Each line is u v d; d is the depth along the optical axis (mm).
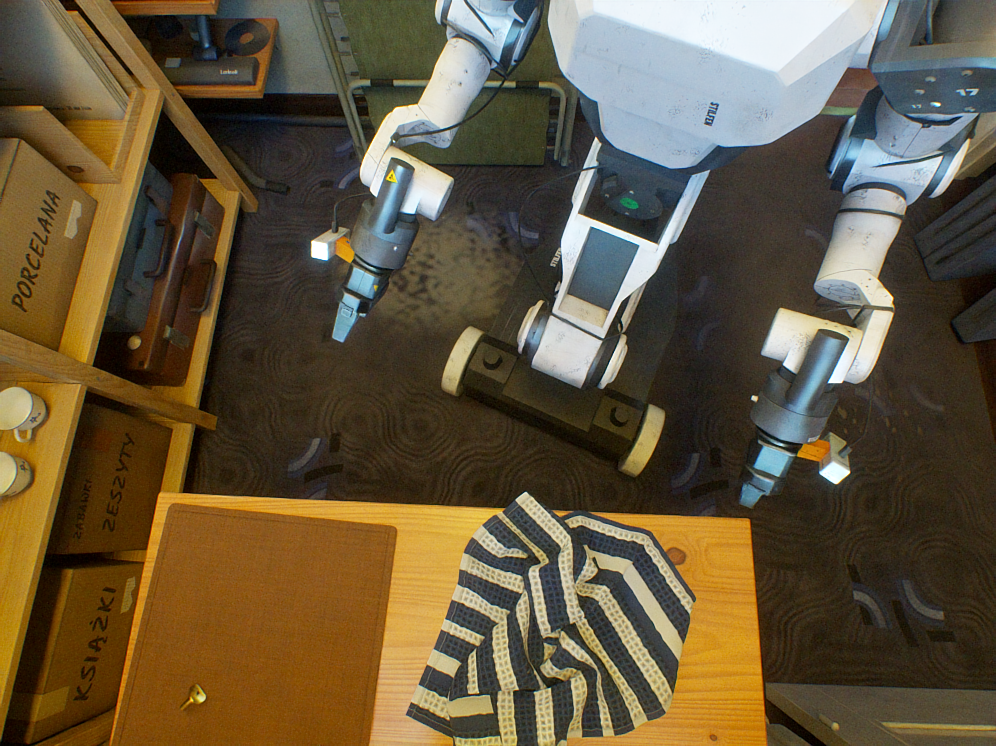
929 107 455
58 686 1058
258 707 674
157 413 1328
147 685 683
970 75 390
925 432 1497
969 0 381
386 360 1596
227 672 686
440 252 1690
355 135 1655
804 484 1466
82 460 1118
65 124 1214
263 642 695
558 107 1592
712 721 660
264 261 1699
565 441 1516
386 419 1546
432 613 704
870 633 1358
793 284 1633
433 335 1615
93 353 1079
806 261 1654
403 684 681
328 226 1729
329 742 661
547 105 1529
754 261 1657
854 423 1510
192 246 1456
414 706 671
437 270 1675
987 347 1557
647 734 658
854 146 640
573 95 1483
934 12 414
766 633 1365
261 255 1705
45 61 1081
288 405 1565
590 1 433
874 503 1447
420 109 716
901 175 631
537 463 1500
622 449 1318
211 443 1539
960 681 1321
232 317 1648
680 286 1640
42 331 1028
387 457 1515
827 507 1448
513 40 712
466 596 706
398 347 1606
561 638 665
